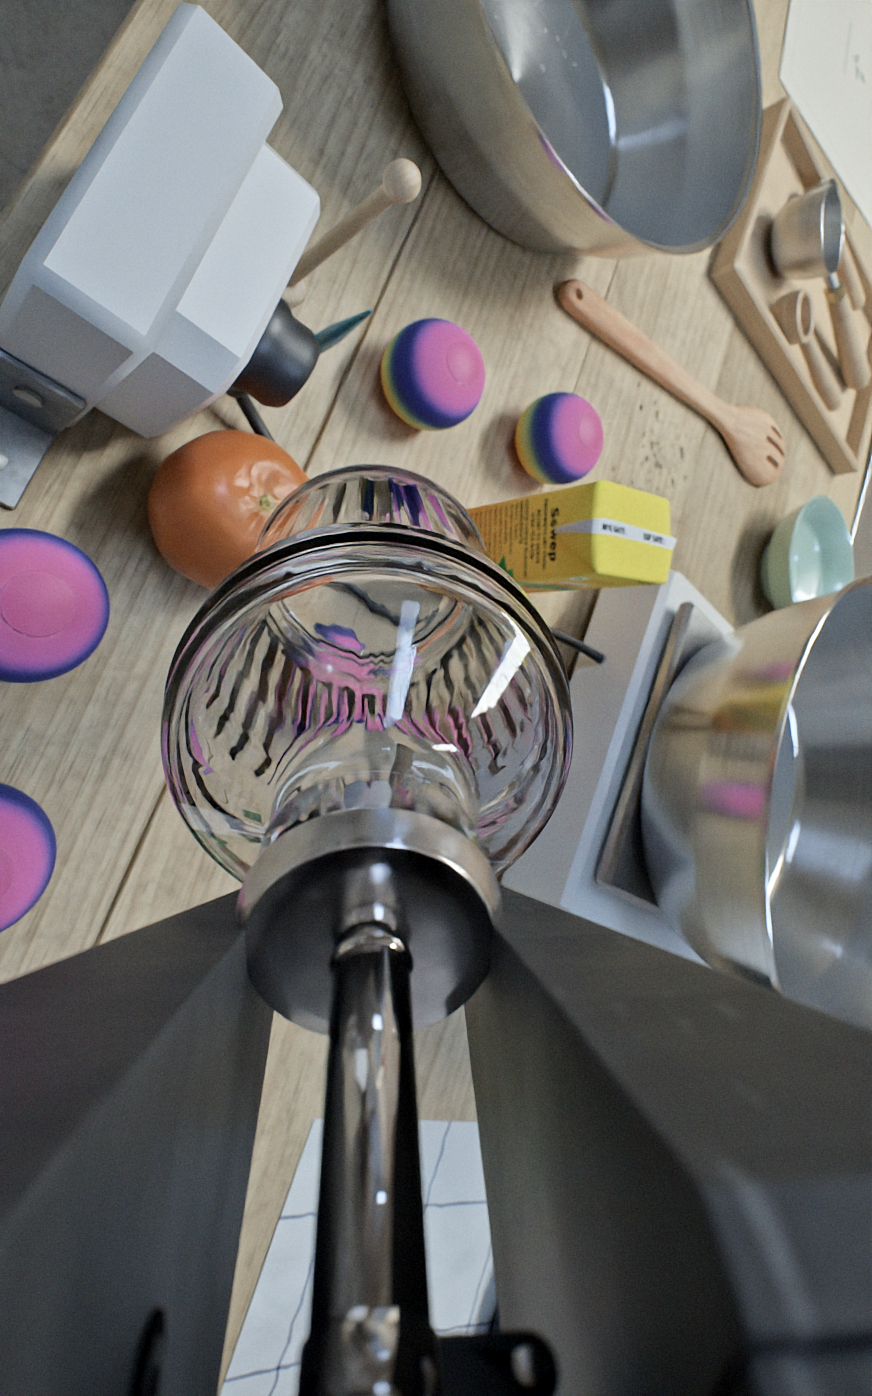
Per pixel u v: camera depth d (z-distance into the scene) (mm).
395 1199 54
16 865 217
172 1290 53
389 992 73
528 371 419
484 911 83
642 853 376
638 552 313
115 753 275
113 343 187
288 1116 326
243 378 245
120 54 273
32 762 257
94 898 271
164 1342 51
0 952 252
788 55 619
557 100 427
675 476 520
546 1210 57
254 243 209
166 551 260
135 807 280
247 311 208
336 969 78
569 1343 50
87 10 1050
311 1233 333
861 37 717
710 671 355
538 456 388
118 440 274
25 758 256
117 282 181
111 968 65
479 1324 402
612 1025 51
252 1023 88
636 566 314
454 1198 390
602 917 378
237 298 206
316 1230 54
